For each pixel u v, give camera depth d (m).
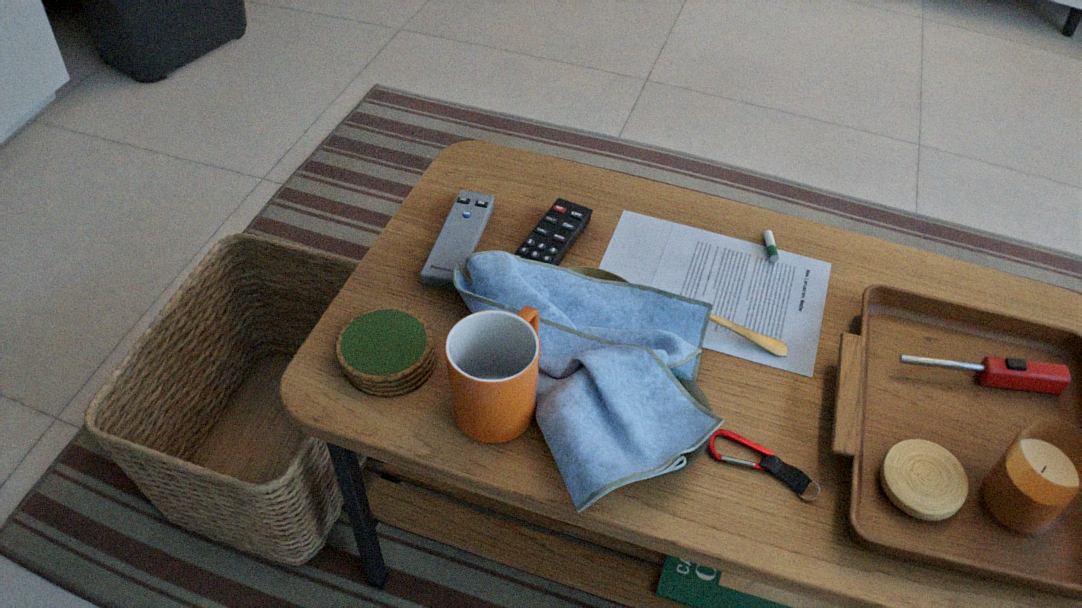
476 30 2.054
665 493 0.733
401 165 1.681
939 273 0.925
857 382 0.781
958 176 1.724
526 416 0.755
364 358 0.800
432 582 1.102
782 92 1.909
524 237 0.946
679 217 0.975
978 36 2.139
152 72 1.859
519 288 0.827
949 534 0.704
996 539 0.700
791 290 0.900
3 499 1.163
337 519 1.159
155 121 1.785
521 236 0.947
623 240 0.945
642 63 1.970
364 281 0.895
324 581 1.097
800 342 0.851
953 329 0.864
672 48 2.021
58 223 1.562
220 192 1.628
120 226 1.558
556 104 1.847
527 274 0.875
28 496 1.160
